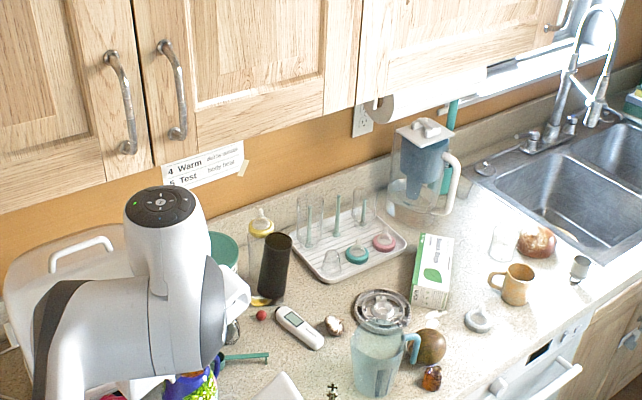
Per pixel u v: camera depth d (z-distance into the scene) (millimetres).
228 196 1448
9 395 1153
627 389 2379
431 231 1610
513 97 1962
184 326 561
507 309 1395
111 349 550
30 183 799
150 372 573
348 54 1017
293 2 904
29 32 709
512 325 1356
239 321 1328
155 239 579
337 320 1299
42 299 564
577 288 1462
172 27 809
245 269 1460
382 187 1753
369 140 1649
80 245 1029
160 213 588
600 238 1925
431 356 1195
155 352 559
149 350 557
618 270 1521
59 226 1220
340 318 1303
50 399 470
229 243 1329
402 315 1341
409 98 1265
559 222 1990
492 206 1712
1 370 1197
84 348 543
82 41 749
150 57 811
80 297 562
